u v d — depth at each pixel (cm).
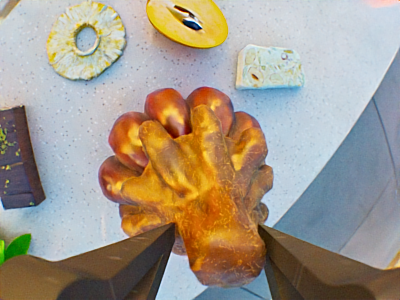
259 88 21.4
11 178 15.6
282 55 20.0
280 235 7.4
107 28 16.7
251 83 19.9
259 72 19.8
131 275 5.3
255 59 19.5
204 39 16.7
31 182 16.6
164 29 15.8
